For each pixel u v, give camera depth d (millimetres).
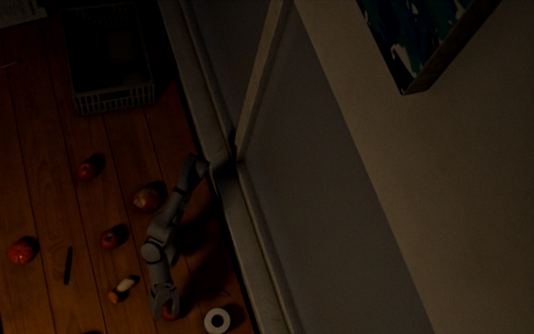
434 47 563
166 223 1672
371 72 774
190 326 1922
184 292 1966
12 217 1978
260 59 1398
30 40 2284
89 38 2326
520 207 550
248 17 3506
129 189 2090
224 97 2028
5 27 2288
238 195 1932
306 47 3481
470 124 595
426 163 695
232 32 3439
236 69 3332
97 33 2343
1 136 2095
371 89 785
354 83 831
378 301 2885
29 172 2055
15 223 1971
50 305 1880
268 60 1370
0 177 2030
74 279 1925
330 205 3065
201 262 2019
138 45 2350
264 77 1442
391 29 631
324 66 919
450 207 667
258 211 1868
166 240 1669
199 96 2069
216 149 1991
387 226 3067
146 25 2404
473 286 659
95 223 2017
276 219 1920
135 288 1945
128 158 2140
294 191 3066
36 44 2281
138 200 2026
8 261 1914
